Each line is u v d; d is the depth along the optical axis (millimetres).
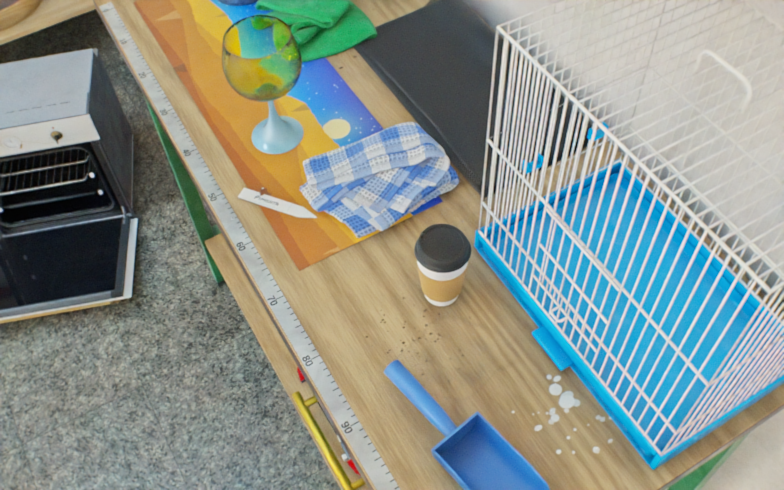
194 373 1953
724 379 714
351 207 1069
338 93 1219
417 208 1081
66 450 1844
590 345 851
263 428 1862
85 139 1966
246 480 1789
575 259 1017
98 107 2069
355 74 1245
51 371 1969
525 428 892
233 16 1340
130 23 1343
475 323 975
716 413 826
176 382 1940
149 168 2358
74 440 1858
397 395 922
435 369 940
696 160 1022
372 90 1222
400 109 1196
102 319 2054
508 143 1141
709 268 988
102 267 2071
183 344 2002
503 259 982
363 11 1336
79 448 1846
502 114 1178
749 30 847
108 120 2144
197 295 2088
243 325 2029
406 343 962
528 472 837
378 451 883
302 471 1797
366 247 1048
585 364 898
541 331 951
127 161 2290
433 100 1196
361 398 921
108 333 2028
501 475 857
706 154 1000
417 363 945
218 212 1090
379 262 1033
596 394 910
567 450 875
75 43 2716
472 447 878
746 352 929
